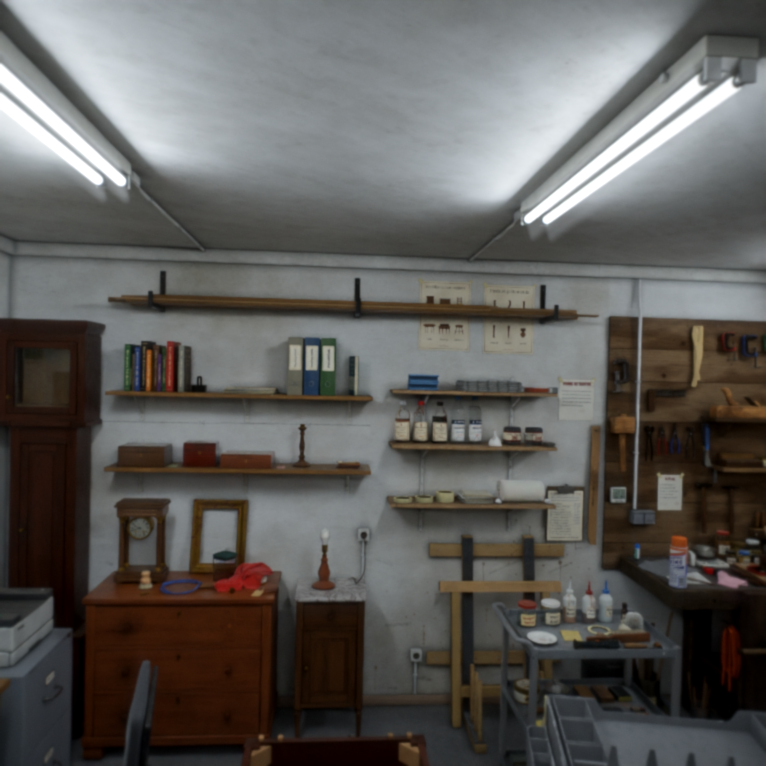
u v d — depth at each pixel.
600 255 3.464
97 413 3.454
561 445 3.752
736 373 3.808
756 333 3.814
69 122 1.652
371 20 1.216
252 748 2.066
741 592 3.189
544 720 1.785
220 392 3.495
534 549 3.709
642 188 2.237
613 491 3.732
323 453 3.643
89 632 3.081
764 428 3.826
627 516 3.768
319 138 1.835
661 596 3.276
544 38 1.265
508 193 2.338
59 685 2.762
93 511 3.548
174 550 3.586
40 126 1.686
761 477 3.830
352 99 1.568
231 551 3.611
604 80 1.436
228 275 3.587
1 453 3.444
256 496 3.617
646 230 2.861
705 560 3.606
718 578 3.316
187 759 3.129
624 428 3.682
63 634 2.871
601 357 3.763
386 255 3.619
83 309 3.528
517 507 3.498
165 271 3.555
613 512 3.760
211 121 1.729
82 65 1.426
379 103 1.588
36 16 1.231
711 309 3.812
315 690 3.302
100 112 1.687
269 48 1.331
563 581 3.765
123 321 3.546
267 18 1.218
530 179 2.166
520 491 3.545
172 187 2.368
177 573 3.488
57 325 3.233
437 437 3.553
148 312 3.556
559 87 1.476
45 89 1.479
